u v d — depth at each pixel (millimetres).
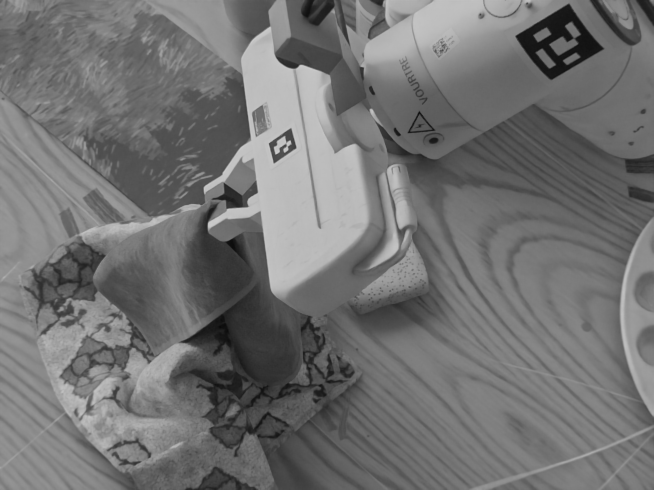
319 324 1126
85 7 1295
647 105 944
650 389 1106
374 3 1162
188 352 1075
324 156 933
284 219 926
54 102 1250
